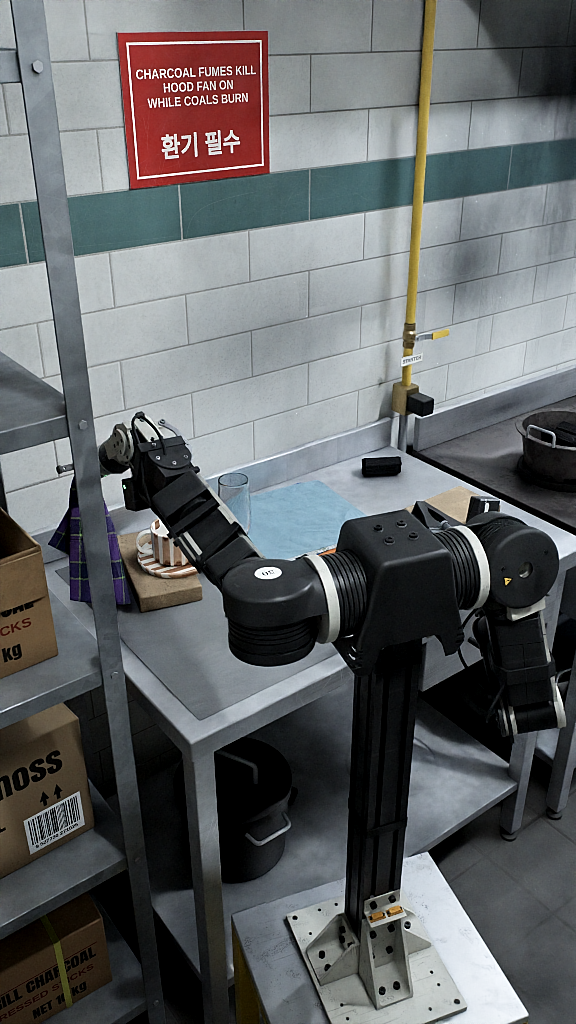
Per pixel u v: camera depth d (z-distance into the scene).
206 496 1.225
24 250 1.476
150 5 1.443
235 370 1.838
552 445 1.952
